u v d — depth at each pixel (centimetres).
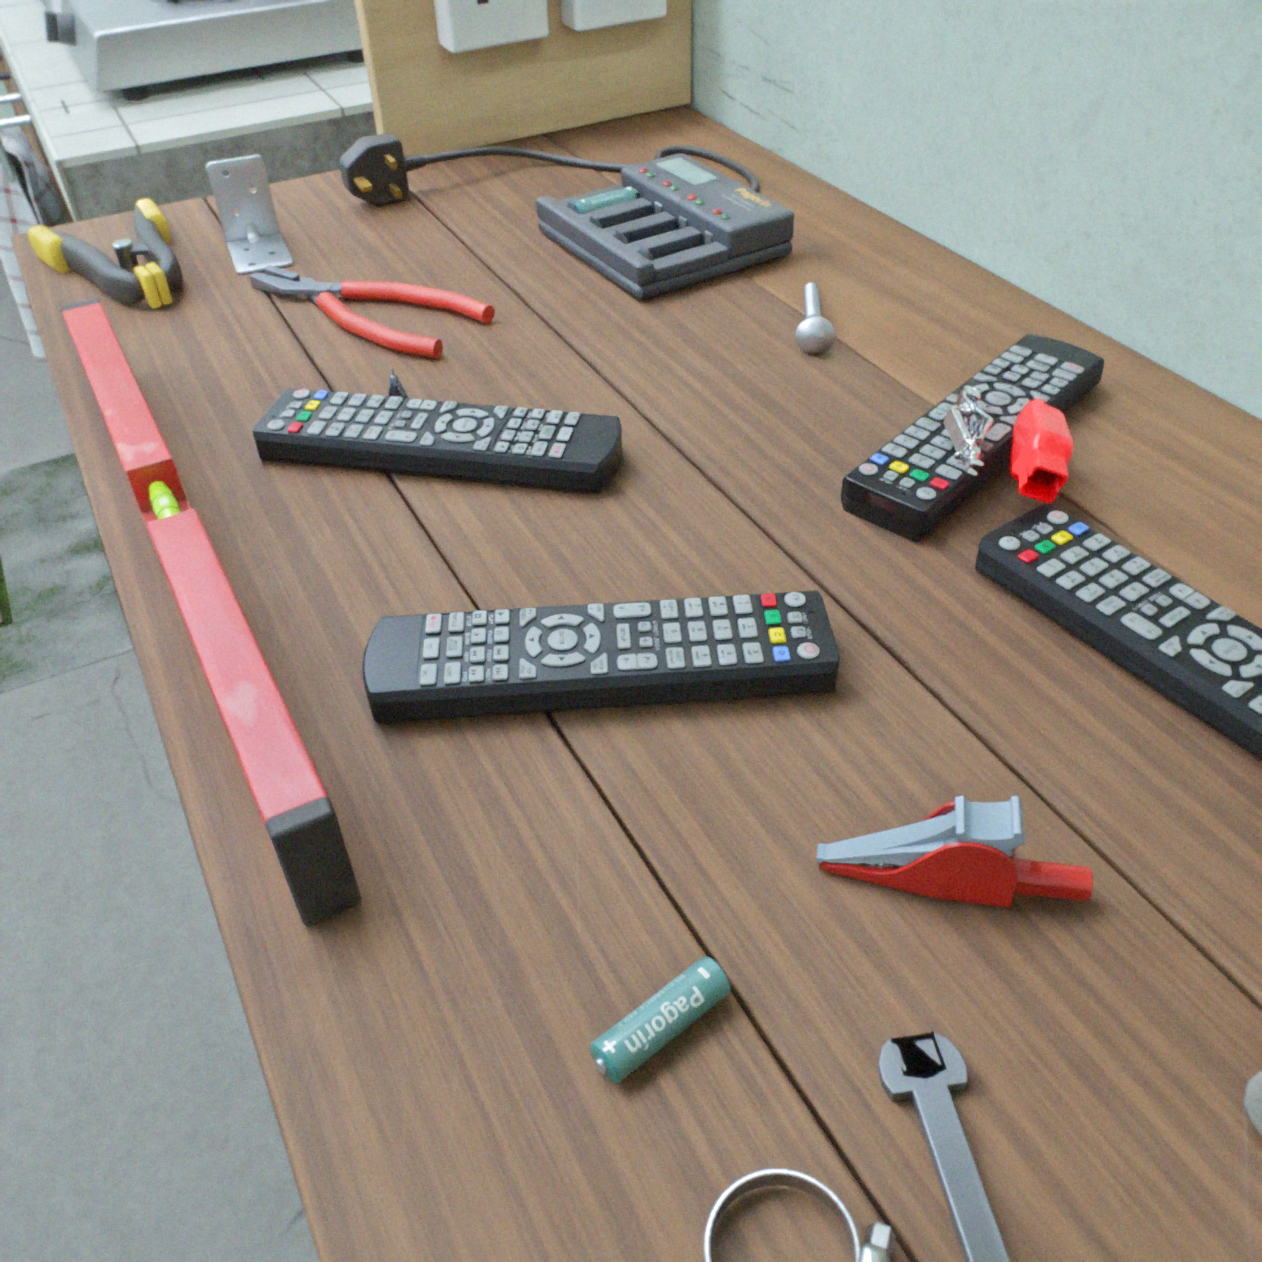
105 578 197.3
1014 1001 38.2
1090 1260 32.3
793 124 95.2
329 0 120.7
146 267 77.7
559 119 102.2
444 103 96.6
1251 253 62.5
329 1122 35.7
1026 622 52.2
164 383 70.7
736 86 100.7
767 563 56.0
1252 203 61.5
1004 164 76.2
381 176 89.6
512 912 41.3
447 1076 36.7
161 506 53.0
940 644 51.3
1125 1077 36.2
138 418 57.6
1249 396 65.5
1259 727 44.8
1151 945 39.7
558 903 41.5
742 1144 34.9
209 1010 135.7
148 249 80.8
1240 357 65.2
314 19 121.0
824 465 62.1
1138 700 48.4
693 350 72.1
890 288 78.0
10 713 173.7
